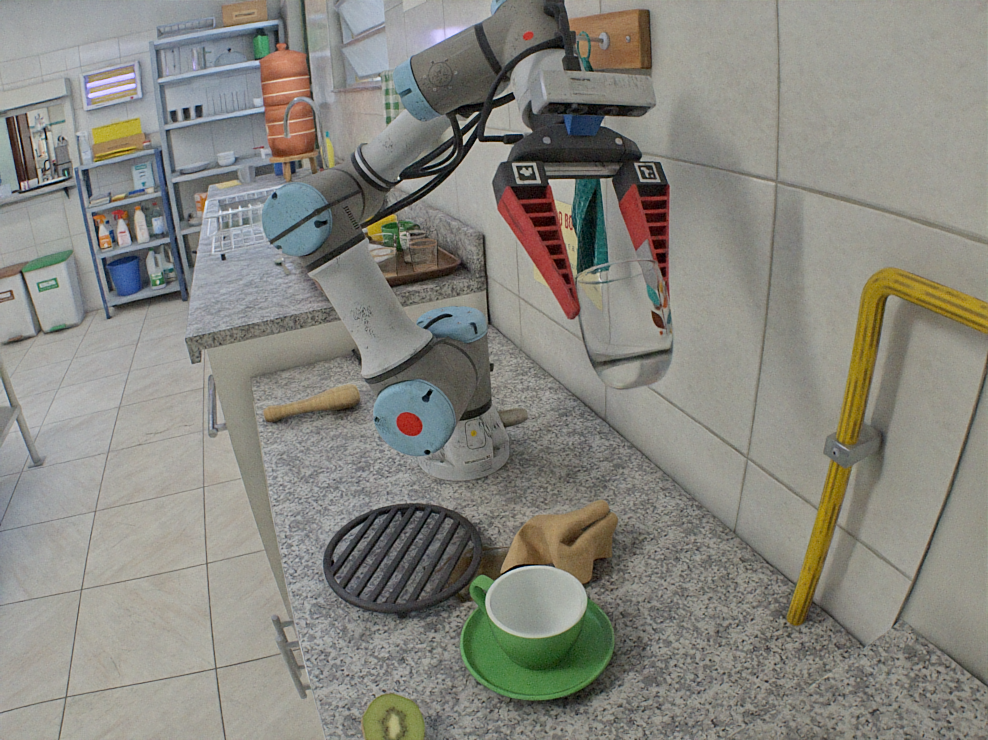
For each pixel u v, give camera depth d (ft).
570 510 2.541
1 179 20.192
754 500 2.203
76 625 5.085
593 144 1.549
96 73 11.955
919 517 1.496
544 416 3.231
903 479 1.541
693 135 2.095
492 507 2.594
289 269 4.803
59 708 4.187
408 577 2.168
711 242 2.152
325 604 2.126
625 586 2.129
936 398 1.400
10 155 20.034
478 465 2.758
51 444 8.280
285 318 3.864
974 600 1.350
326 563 2.239
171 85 12.979
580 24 2.447
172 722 4.205
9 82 11.307
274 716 4.355
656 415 2.730
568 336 3.368
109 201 12.682
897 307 1.475
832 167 1.574
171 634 5.104
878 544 1.655
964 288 1.262
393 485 2.771
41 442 8.339
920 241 1.359
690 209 2.216
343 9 7.604
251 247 5.298
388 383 2.240
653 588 2.105
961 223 1.231
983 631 1.327
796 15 1.517
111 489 7.234
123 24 11.963
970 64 1.094
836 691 1.328
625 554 2.278
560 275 1.437
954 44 1.114
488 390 2.765
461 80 1.765
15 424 8.891
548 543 2.157
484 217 4.114
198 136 13.698
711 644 1.844
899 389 1.516
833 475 1.613
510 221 1.524
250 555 6.154
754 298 2.011
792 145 1.691
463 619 2.045
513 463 2.873
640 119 2.353
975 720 1.164
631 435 2.967
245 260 5.185
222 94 13.552
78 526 6.520
